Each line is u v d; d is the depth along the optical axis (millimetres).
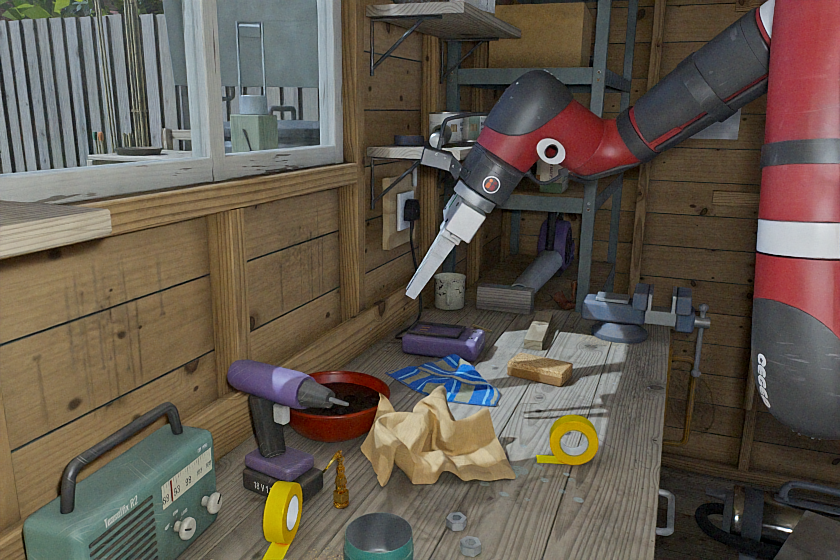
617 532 821
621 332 1499
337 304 1430
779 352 617
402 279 1765
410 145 1449
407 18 1305
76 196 764
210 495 807
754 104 2328
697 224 2482
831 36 565
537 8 1728
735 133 2369
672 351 2455
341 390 1111
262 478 880
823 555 869
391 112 1592
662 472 2649
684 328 1464
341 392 1103
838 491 1929
